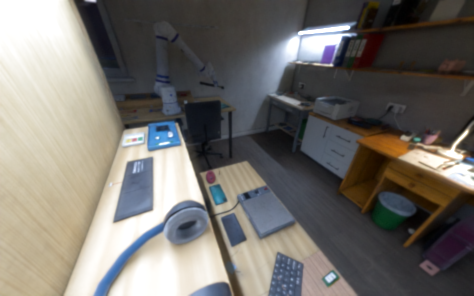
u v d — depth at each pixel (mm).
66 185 335
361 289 1233
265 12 2403
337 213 1759
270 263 677
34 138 287
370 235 1572
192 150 2602
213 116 1968
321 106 2185
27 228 245
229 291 233
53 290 269
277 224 778
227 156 2632
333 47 2265
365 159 1809
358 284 1256
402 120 1842
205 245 342
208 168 2362
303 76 2906
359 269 1336
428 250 1398
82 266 315
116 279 297
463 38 1436
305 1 2565
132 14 1875
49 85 356
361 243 1505
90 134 473
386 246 1495
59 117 361
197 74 2175
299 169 2376
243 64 2617
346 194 1899
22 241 236
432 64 1593
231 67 2562
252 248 724
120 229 373
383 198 1677
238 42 2437
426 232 1527
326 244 1484
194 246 341
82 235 353
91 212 399
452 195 1173
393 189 1771
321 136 2259
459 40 1453
